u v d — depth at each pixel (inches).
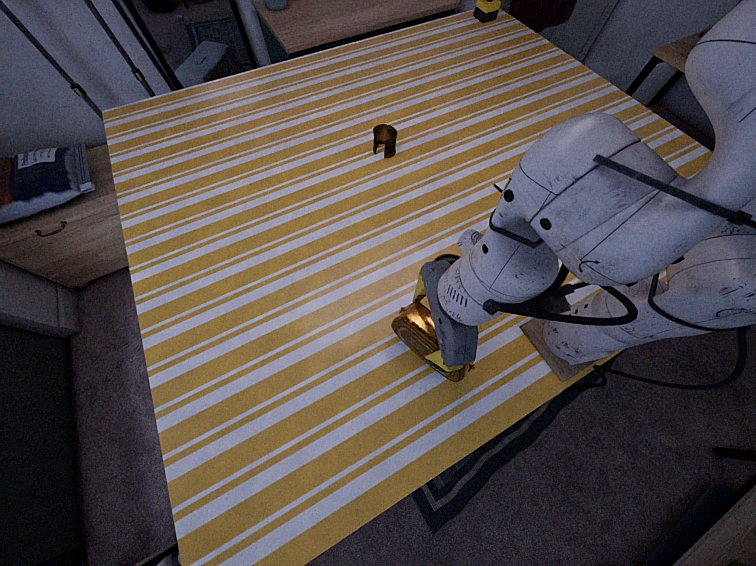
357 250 26.24
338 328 23.01
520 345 22.49
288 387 21.03
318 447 19.37
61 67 43.75
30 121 49.56
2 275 49.07
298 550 17.04
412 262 25.72
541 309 13.84
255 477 18.61
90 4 40.09
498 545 43.84
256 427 19.88
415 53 40.65
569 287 13.61
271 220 27.67
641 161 5.68
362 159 31.36
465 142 32.64
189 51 51.75
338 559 43.03
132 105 35.20
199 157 31.34
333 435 19.69
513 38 42.58
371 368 21.66
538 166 6.51
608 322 8.96
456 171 30.65
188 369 21.55
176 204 28.46
